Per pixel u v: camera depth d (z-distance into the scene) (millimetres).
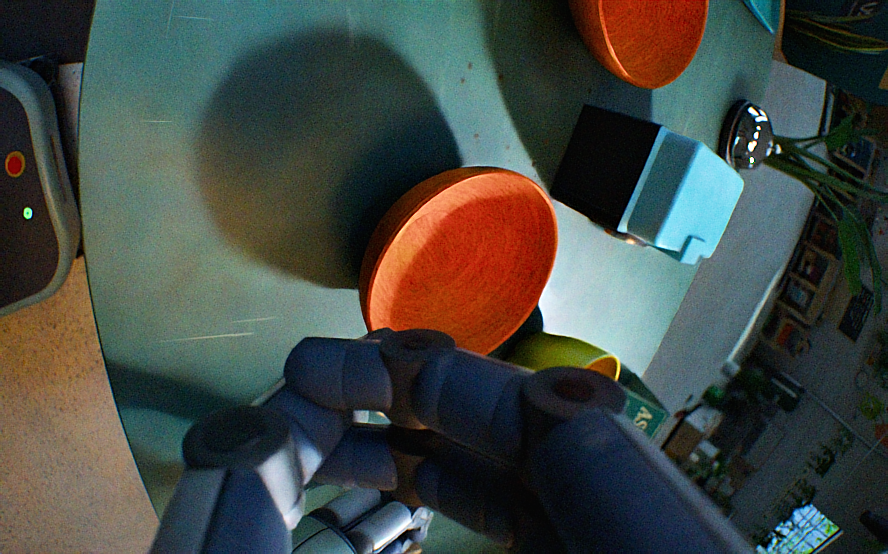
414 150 221
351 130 197
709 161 228
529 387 69
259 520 54
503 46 217
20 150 481
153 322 186
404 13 181
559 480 54
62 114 607
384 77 192
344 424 92
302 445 77
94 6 107
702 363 4778
